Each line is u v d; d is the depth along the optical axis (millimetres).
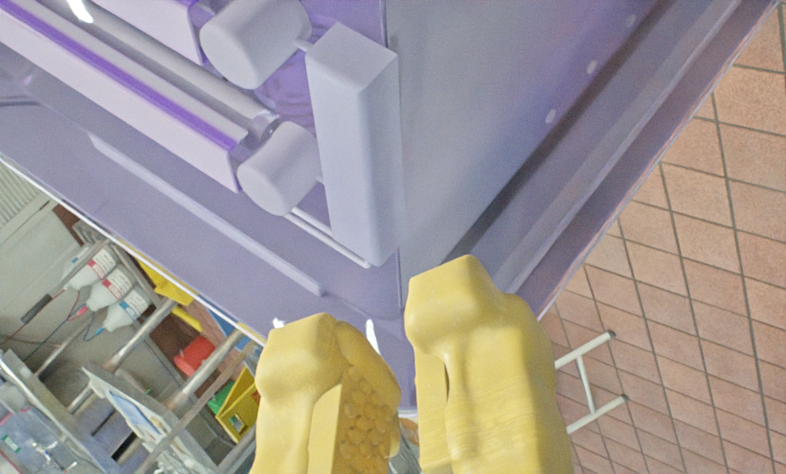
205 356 6005
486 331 177
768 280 2406
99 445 5535
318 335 189
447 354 177
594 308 2997
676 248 2541
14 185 5392
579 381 3396
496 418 164
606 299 2920
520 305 181
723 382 2846
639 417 3311
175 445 3448
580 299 3011
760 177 2177
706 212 2371
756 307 2509
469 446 162
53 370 5880
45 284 5695
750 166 2173
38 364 5797
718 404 2946
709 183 2292
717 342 2723
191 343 6058
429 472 164
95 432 5565
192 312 5826
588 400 3197
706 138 2196
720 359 2773
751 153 2144
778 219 2235
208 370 3423
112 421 5613
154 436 3653
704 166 2263
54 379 5676
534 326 181
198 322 5866
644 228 2565
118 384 3462
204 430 6863
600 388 3339
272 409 191
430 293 179
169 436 3245
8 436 5713
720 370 2812
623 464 3645
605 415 3455
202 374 3413
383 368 198
